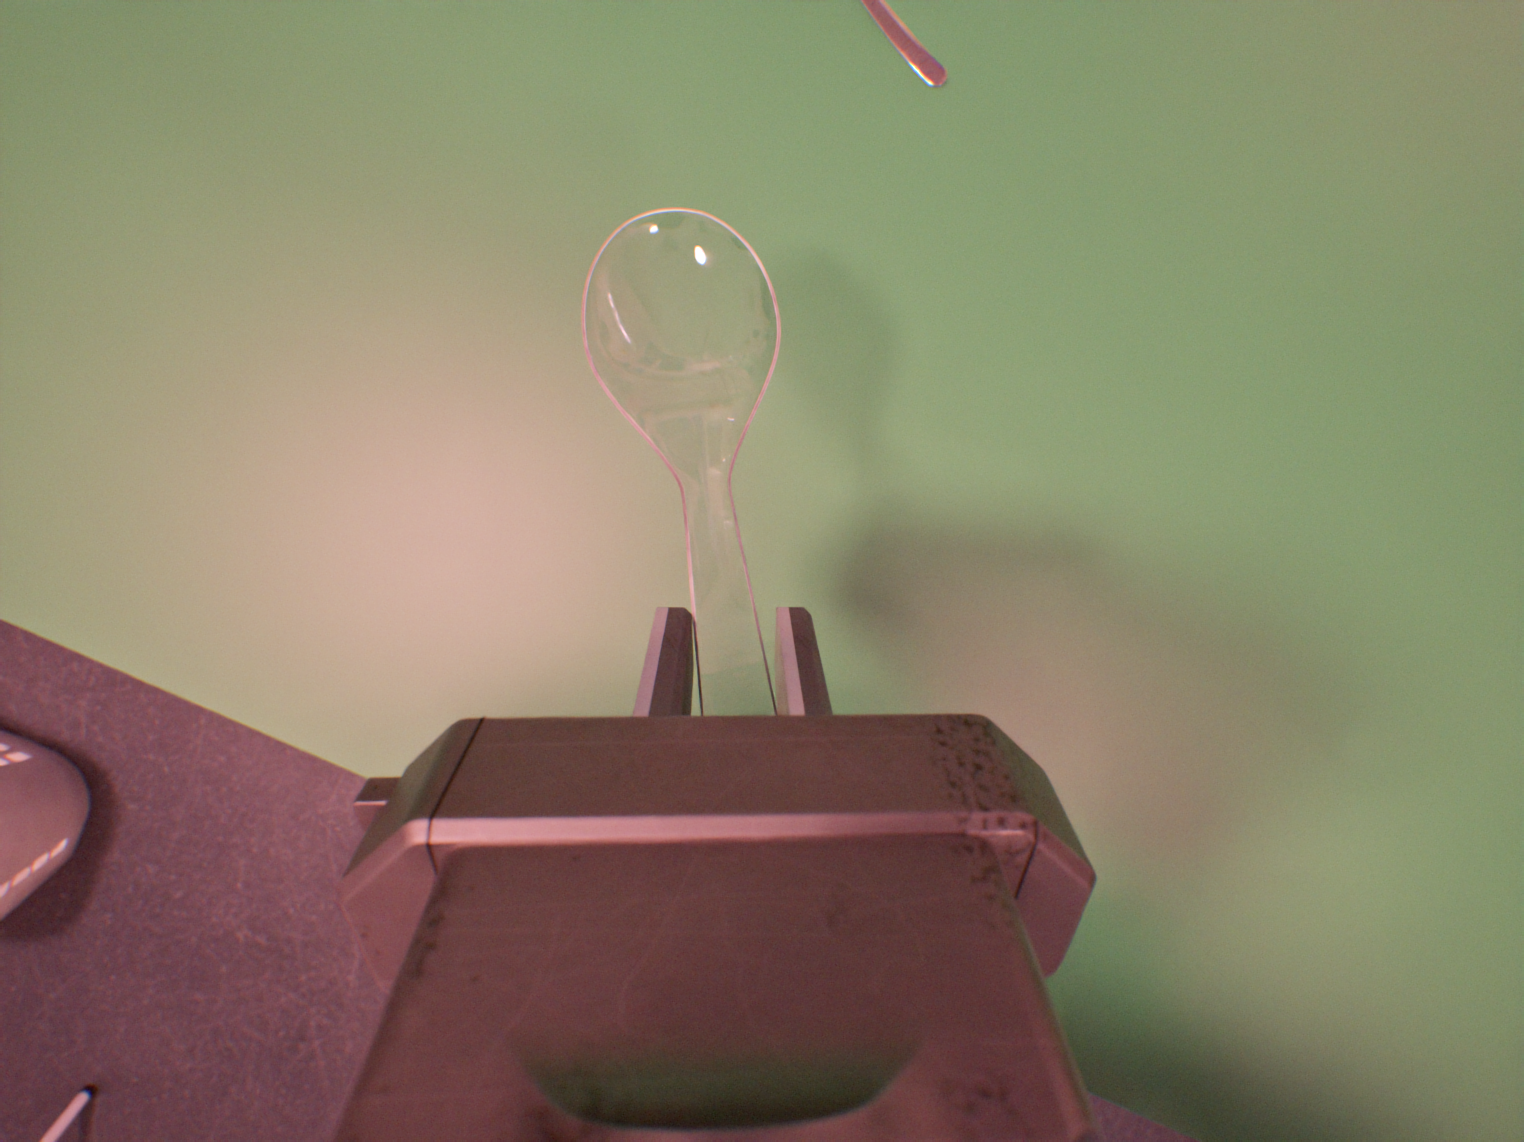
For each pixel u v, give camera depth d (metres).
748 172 0.317
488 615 0.345
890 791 0.109
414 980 0.086
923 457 0.340
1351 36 0.318
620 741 0.117
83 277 0.314
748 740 0.118
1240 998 0.394
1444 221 0.332
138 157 0.307
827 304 0.328
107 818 1.174
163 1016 1.234
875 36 0.310
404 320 0.322
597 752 0.115
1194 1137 0.408
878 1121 0.071
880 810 0.106
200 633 0.341
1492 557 0.359
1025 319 0.332
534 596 0.344
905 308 0.329
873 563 0.348
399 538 0.337
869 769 0.113
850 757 0.115
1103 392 0.339
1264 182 0.326
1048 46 0.314
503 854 0.101
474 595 0.343
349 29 0.302
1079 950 0.386
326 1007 1.243
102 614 0.338
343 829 1.192
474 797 0.106
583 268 0.321
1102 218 0.326
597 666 0.351
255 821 1.184
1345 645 0.364
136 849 1.184
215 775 1.169
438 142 0.311
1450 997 0.399
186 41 0.301
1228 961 0.390
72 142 0.305
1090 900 0.381
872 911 0.095
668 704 0.143
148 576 0.336
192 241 0.313
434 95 0.308
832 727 0.121
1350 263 0.333
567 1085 0.075
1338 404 0.344
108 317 0.317
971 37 0.312
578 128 0.312
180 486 0.330
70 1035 1.233
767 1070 0.077
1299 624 0.361
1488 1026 0.403
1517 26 0.320
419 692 0.349
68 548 0.332
